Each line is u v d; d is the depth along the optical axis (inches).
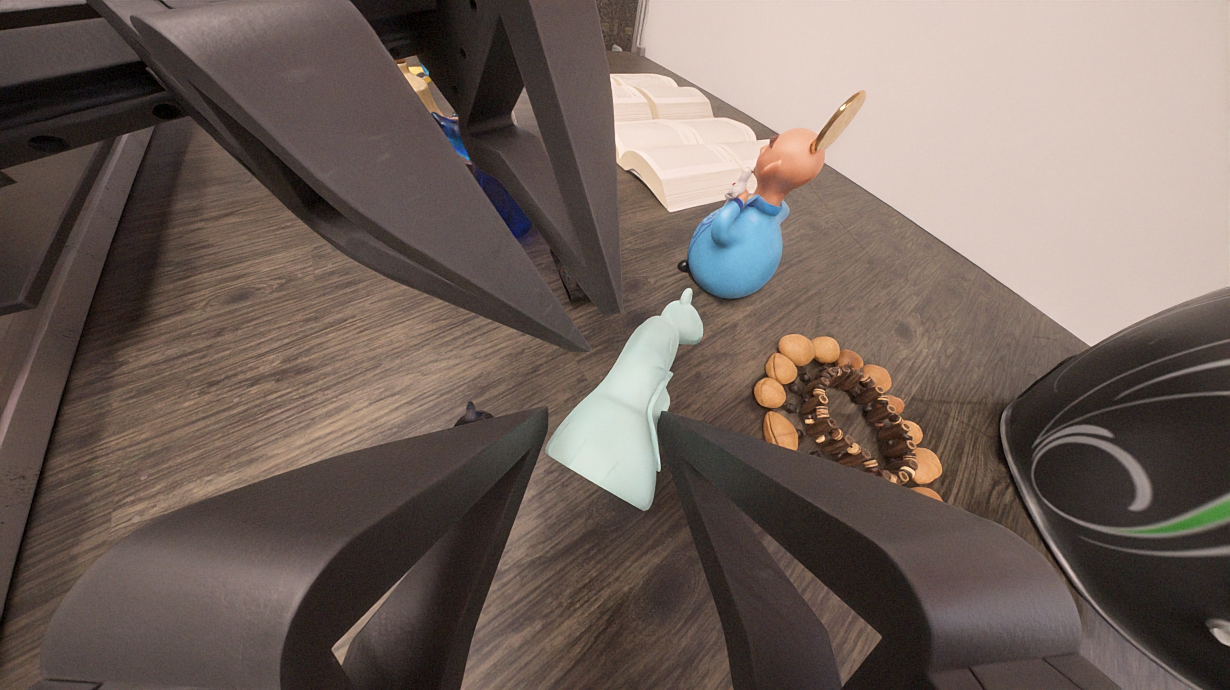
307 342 6.68
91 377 5.41
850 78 16.24
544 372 7.35
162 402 5.43
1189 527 4.76
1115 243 11.21
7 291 4.40
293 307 7.10
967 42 12.27
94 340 5.80
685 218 12.14
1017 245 13.59
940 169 14.81
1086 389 6.67
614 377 3.79
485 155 3.21
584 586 5.14
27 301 4.45
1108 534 5.78
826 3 15.58
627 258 10.14
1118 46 9.49
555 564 5.26
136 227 7.58
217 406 5.60
